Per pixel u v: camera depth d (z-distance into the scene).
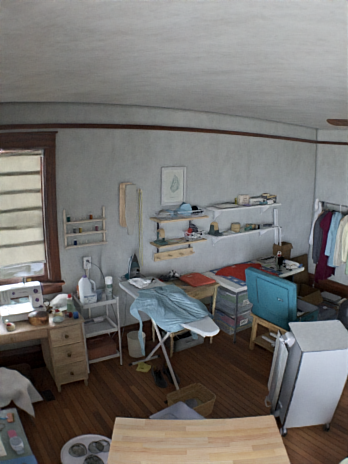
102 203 3.290
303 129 4.739
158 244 3.522
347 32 0.936
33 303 2.730
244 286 3.613
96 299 3.091
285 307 3.012
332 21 0.871
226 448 1.236
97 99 2.845
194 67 1.701
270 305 3.192
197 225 3.954
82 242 3.245
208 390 2.681
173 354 3.568
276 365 2.333
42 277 3.108
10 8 0.806
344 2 0.717
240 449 1.223
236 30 1.088
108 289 3.137
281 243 4.748
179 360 3.452
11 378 2.264
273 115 3.743
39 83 1.992
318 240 4.494
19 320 2.645
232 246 4.315
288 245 4.602
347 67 1.370
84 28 1.070
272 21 0.961
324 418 2.210
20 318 2.648
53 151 2.924
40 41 1.165
